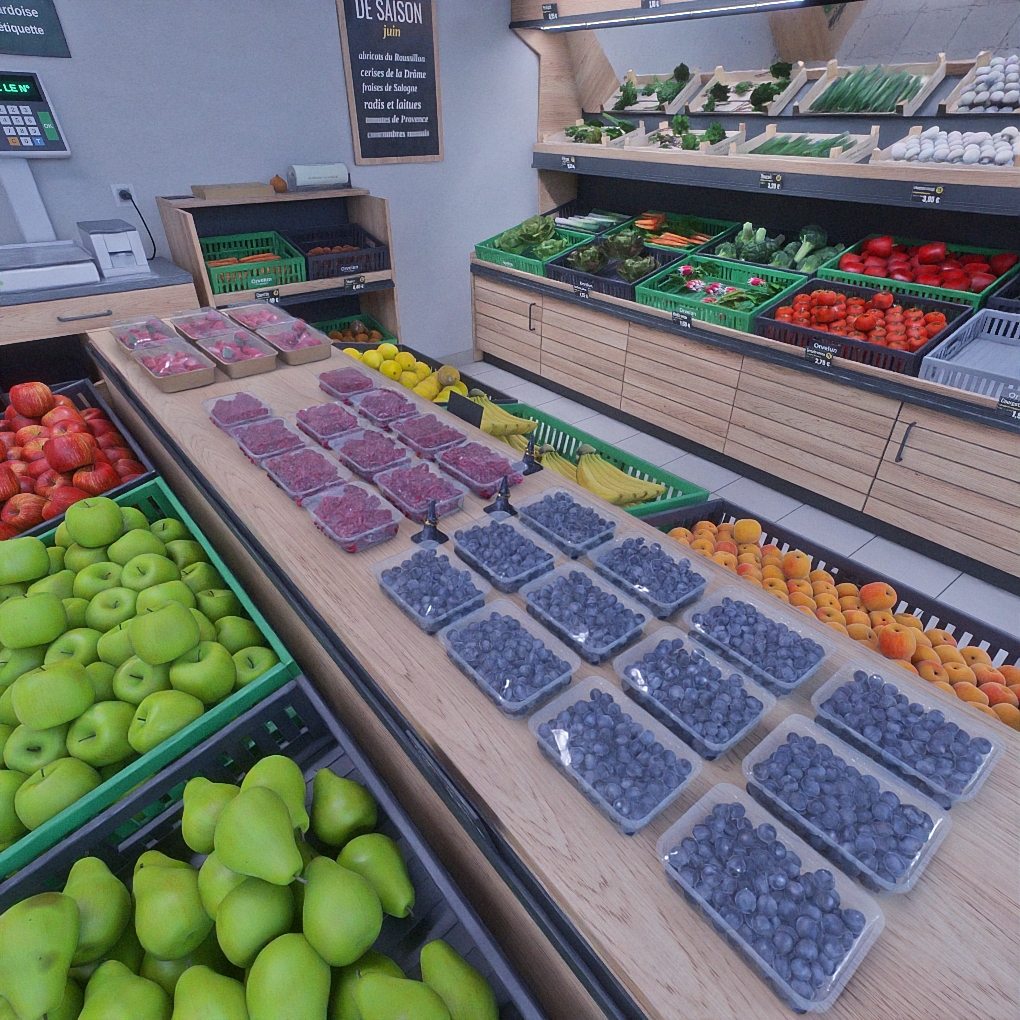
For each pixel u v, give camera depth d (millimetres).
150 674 810
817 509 2683
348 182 3061
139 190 2692
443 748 579
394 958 639
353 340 3255
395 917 665
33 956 545
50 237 2519
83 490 1203
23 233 2469
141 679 820
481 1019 543
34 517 1165
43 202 2525
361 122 3102
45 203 2529
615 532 869
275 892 599
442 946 595
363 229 3133
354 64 2980
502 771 560
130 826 756
